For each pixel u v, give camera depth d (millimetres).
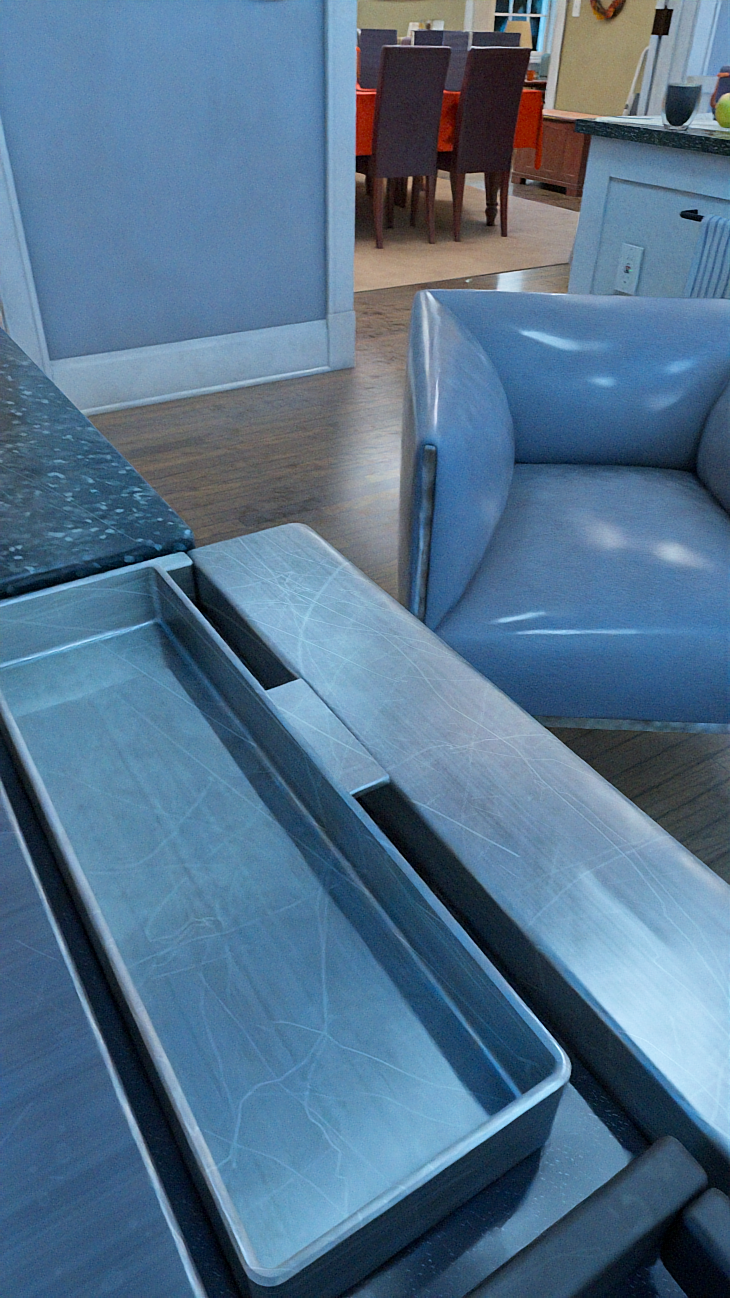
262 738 319
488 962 221
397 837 298
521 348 1473
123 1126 181
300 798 303
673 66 3542
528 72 9241
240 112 2688
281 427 2859
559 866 261
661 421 1480
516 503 1397
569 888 254
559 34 6894
